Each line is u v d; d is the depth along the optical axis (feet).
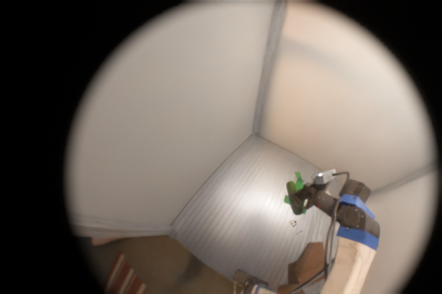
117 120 0.287
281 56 1.023
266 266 1.297
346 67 0.665
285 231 1.658
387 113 0.676
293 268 1.260
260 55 0.991
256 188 2.016
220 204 1.748
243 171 2.185
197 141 1.179
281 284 1.138
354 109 1.063
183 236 1.344
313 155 2.411
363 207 0.429
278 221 1.754
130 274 1.569
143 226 0.779
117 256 1.683
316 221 1.796
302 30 0.524
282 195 2.013
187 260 2.710
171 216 1.331
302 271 1.242
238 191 1.929
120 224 0.481
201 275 2.525
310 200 0.803
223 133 1.622
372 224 0.305
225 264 1.243
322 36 0.480
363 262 0.232
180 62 0.406
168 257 2.570
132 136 0.441
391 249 0.721
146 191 0.758
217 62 0.650
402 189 0.955
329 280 0.307
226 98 1.152
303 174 2.423
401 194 0.955
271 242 1.520
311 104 1.497
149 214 0.878
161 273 2.145
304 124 1.919
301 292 1.043
